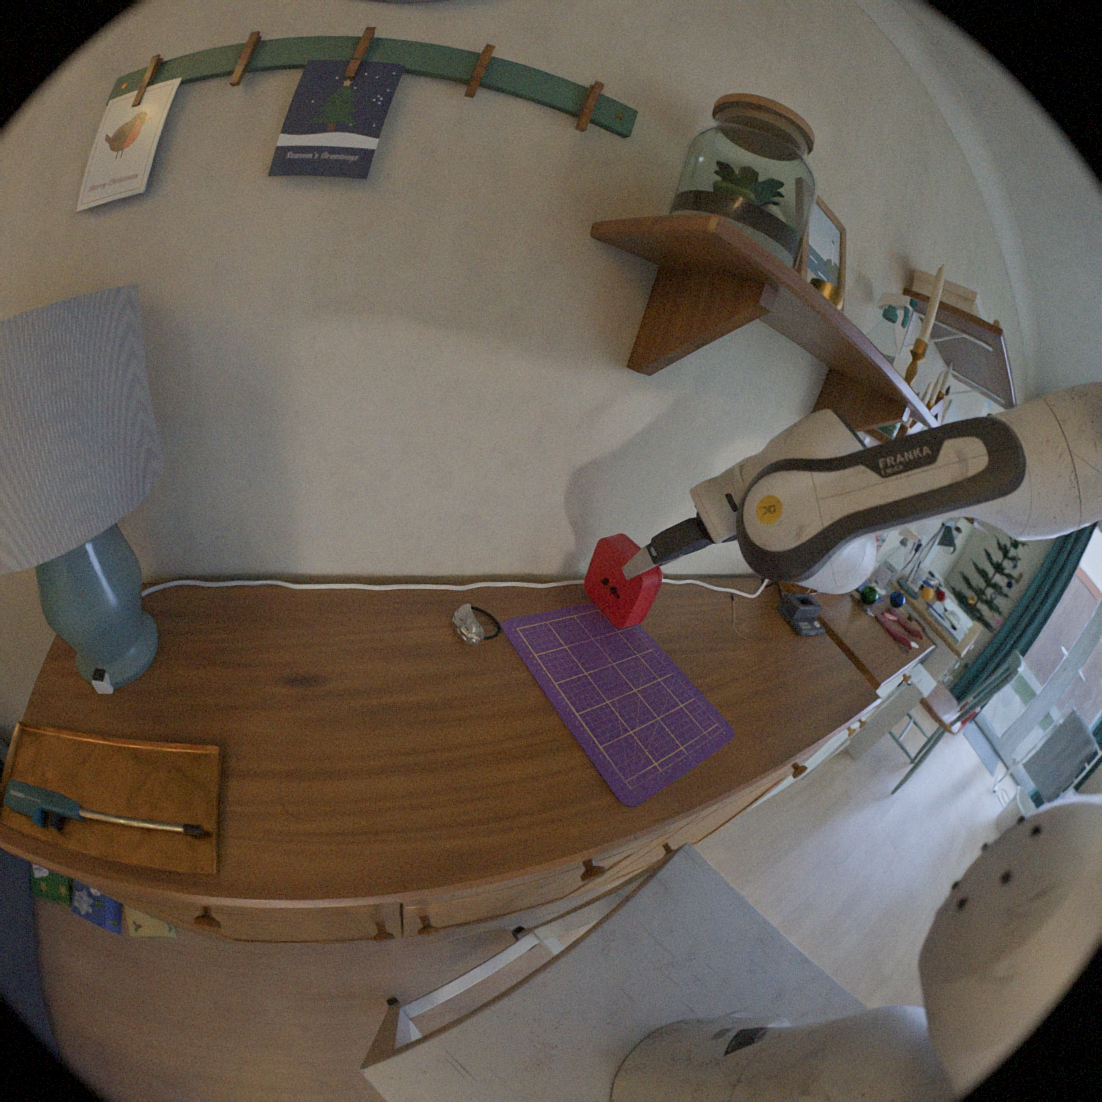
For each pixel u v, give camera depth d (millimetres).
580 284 439
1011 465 144
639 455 627
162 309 281
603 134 315
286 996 493
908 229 455
